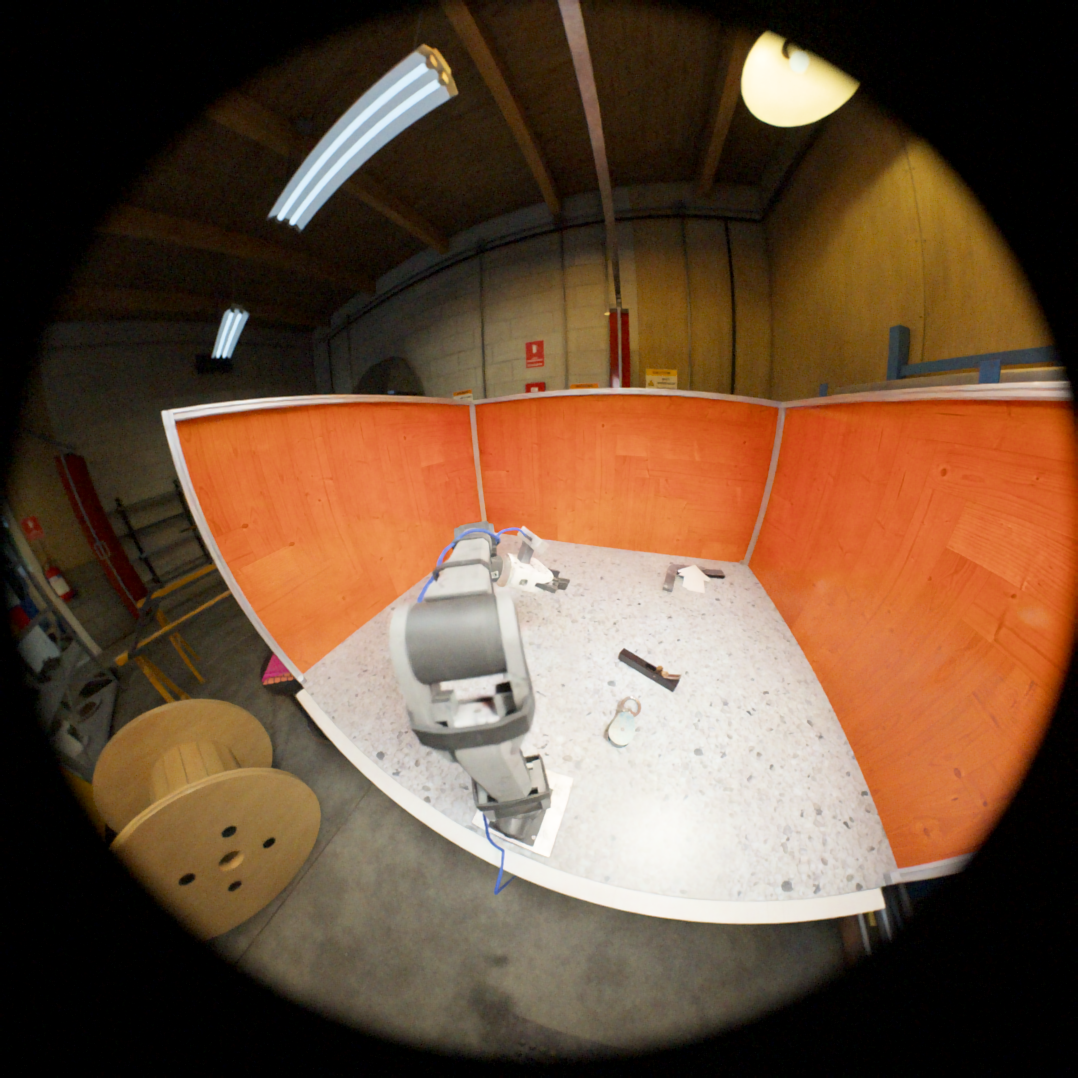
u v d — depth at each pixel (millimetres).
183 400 1118
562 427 984
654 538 1030
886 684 181
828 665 342
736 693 406
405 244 1423
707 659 512
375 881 285
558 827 223
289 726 738
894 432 220
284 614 417
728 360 1335
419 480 856
